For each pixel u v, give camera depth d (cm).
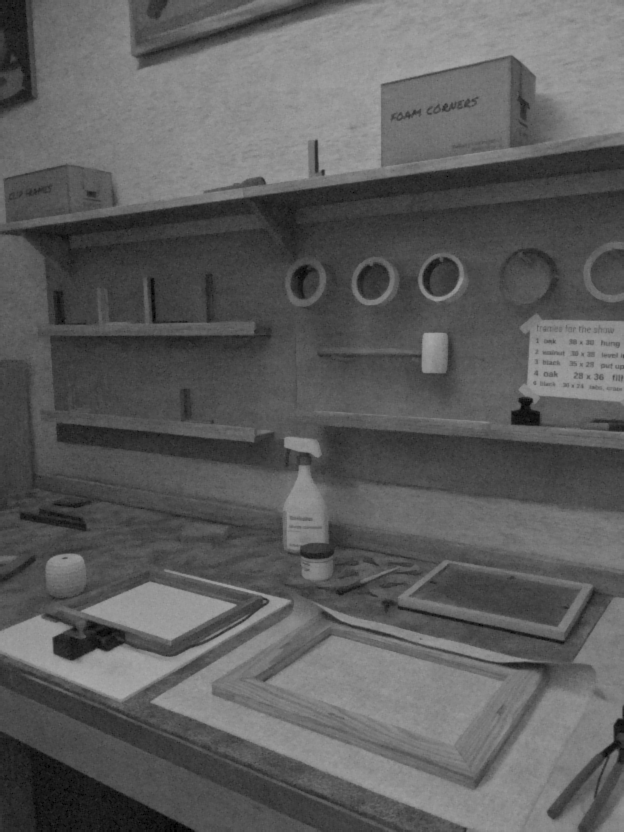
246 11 168.3
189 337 193.4
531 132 134.1
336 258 165.1
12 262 235.5
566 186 137.1
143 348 203.7
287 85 168.9
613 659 112.3
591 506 139.9
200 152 185.9
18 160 227.4
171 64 187.8
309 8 163.2
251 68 174.0
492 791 81.7
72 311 218.9
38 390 236.0
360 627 121.2
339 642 119.8
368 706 100.0
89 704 103.9
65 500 214.6
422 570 153.0
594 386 136.8
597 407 137.1
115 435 214.8
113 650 117.3
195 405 195.2
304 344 172.9
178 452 201.0
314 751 89.8
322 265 158.2
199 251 187.8
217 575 152.4
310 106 166.1
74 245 217.5
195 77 183.9
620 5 128.3
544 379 141.9
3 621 131.0
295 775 85.3
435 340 148.4
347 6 157.9
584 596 131.8
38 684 110.5
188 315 192.7
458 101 129.1
